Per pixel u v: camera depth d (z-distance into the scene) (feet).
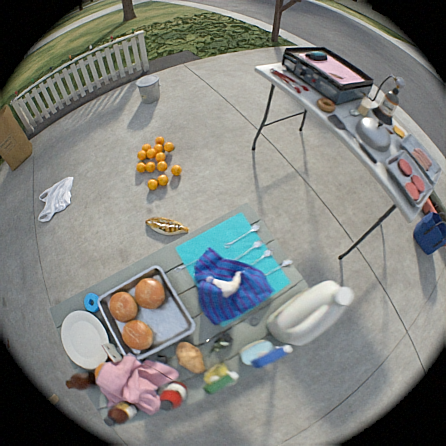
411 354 3.461
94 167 5.752
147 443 2.675
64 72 5.905
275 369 3.682
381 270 4.574
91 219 5.030
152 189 5.283
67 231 4.859
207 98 7.104
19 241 4.627
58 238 4.760
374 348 3.716
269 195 5.416
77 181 5.539
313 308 1.669
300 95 3.518
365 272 4.568
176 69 8.175
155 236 4.895
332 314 1.596
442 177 6.189
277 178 5.644
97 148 6.086
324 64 3.454
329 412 3.093
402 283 4.388
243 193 5.422
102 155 5.949
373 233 5.016
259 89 7.463
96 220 5.022
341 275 4.554
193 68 8.186
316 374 3.577
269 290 2.380
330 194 5.487
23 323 3.607
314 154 6.076
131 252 4.710
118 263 4.584
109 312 2.251
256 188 5.494
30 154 6.092
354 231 5.036
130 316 2.155
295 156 6.002
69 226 4.922
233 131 6.356
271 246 2.709
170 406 1.370
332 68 3.406
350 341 3.862
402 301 4.173
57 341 3.597
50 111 7.412
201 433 2.949
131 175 5.615
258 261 2.622
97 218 5.047
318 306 1.653
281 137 6.315
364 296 4.311
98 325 2.127
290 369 3.669
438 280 4.332
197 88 7.408
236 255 2.650
